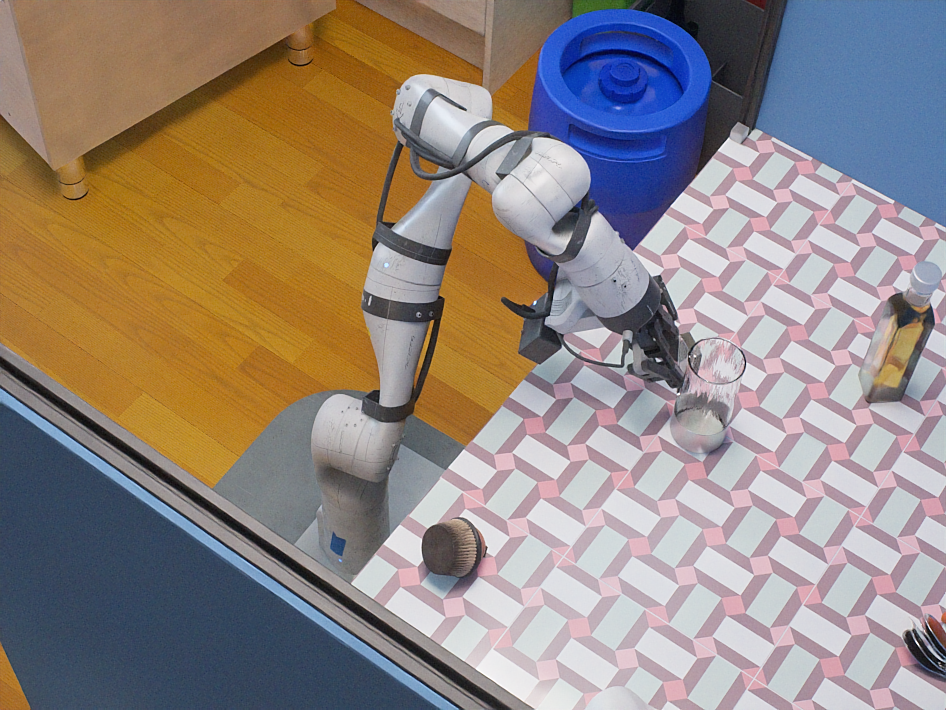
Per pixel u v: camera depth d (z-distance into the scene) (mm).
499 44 3152
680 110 2617
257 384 2827
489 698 711
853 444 1890
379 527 2193
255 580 739
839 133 2092
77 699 1131
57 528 876
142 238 3008
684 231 2070
